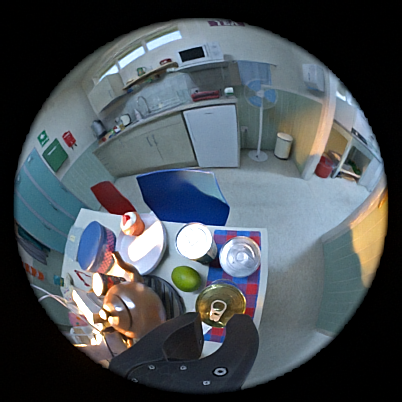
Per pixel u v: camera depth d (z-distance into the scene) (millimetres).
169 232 326
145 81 789
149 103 1190
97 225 298
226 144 1170
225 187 1323
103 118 1290
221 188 1327
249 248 166
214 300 125
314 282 525
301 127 889
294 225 886
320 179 1050
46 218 485
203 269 251
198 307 123
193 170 359
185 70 651
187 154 1408
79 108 703
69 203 891
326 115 360
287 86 604
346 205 705
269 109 1023
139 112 1316
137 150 1416
